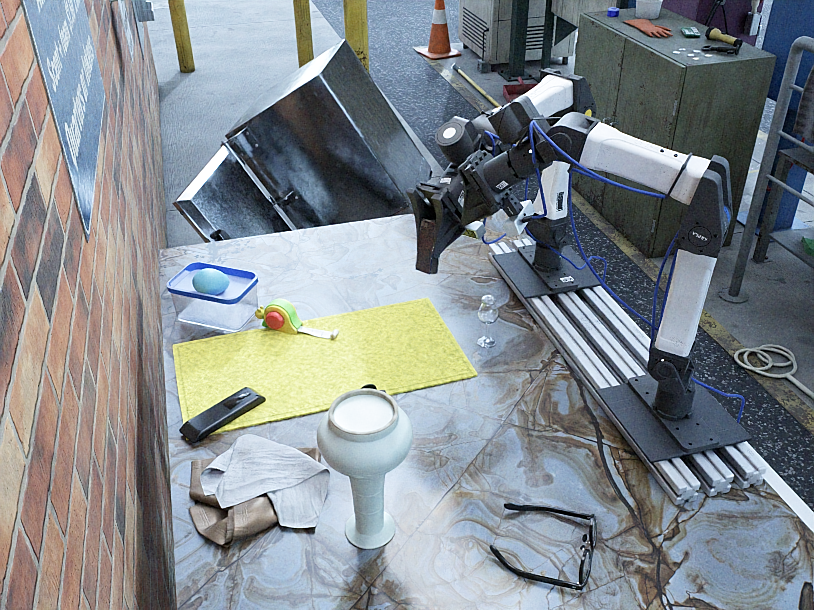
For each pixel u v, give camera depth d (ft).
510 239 6.801
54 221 3.837
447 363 5.342
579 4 16.434
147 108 12.896
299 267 6.452
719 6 12.544
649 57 10.807
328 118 10.276
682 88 10.304
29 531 2.603
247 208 10.152
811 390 9.146
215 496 4.325
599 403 4.977
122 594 4.012
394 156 11.114
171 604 5.818
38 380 3.033
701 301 4.178
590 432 4.782
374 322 5.758
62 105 4.570
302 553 4.059
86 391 3.929
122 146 7.754
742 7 12.664
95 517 3.660
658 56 10.599
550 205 5.657
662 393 4.556
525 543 4.094
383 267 6.436
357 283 6.235
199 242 12.309
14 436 2.607
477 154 4.458
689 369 4.605
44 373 3.144
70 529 3.154
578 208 13.090
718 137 10.852
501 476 4.489
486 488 4.414
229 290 5.715
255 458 4.498
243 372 5.288
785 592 3.837
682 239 3.958
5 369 2.629
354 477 3.704
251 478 4.397
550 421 4.867
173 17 18.826
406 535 4.147
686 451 4.408
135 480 5.046
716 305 10.633
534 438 4.744
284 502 4.269
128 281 6.404
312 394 5.089
